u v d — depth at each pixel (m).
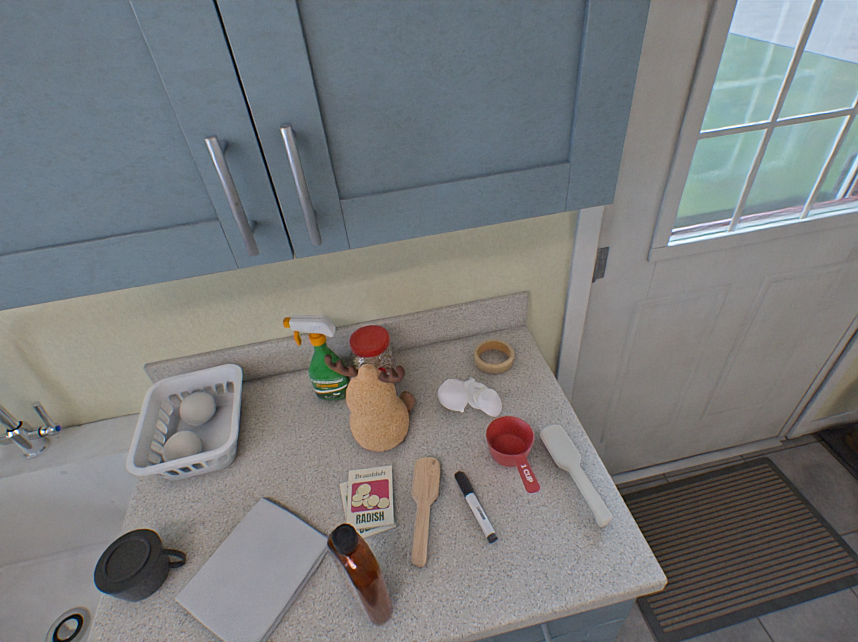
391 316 1.113
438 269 1.056
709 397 1.616
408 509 0.845
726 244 1.171
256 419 1.030
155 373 1.052
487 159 0.581
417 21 0.475
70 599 1.110
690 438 1.768
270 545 0.798
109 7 0.420
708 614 1.456
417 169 0.571
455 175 0.586
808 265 1.299
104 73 0.449
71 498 1.092
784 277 1.302
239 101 0.480
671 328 1.343
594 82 0.540
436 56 0.498
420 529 0.781
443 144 0.558
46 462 1.040
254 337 1.071
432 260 1.038
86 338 0.985
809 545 1.584
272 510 0.846
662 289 1.243
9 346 0.961
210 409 1.004
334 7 0.453
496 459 0.892
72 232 0.535
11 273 0.542
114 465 1.059
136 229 0.548
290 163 0.487
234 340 1.065
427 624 0.705
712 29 0.839
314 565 0.775
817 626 1.416
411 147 0.553
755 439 1.878
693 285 1.257
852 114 1.035
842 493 1.715
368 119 0.524
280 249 0.592
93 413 1.115
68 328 0.963
